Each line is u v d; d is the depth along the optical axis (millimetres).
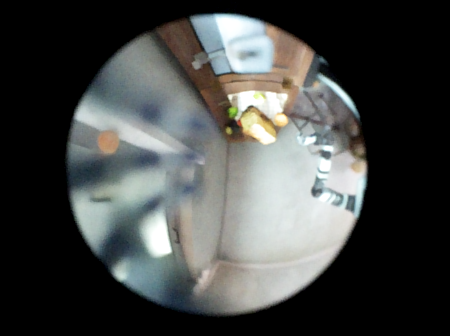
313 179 490
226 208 863
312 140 157
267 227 624
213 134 559
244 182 863
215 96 267
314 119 499
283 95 160
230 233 759
